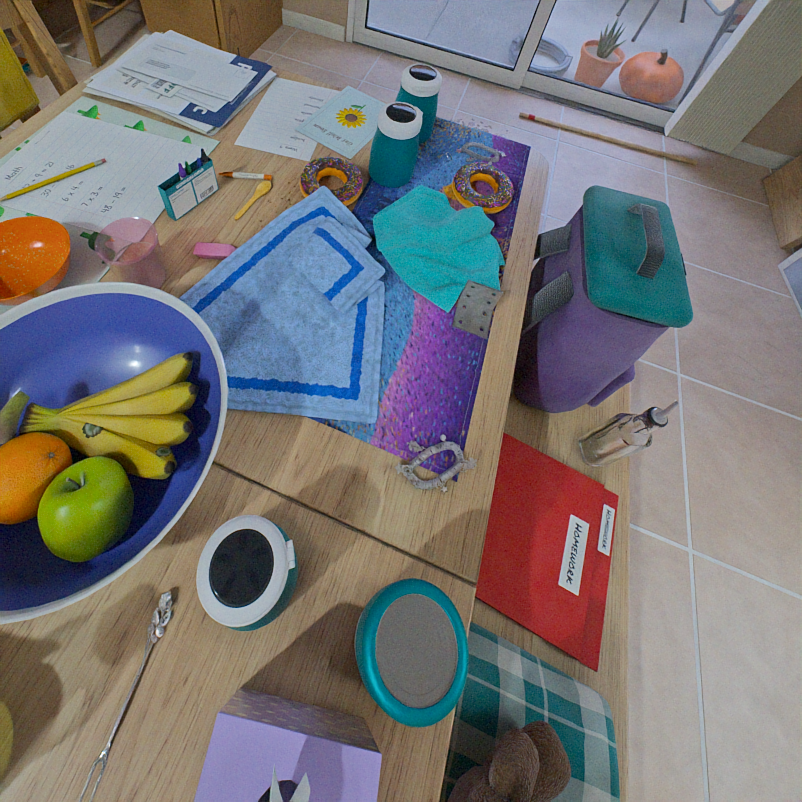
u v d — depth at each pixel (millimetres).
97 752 382
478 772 479
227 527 379
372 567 477
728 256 1785
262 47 2368
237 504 499
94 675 410
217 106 883
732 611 1091
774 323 1612
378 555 483
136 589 448
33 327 516
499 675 605
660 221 702
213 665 421
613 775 552
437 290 677
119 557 423
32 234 652
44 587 398
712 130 2020
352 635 442
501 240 762
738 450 1327
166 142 826
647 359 1479
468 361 625
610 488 810
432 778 391
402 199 794
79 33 2290
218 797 295
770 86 1824
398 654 339
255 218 743
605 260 643
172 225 719
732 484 1268
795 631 1079
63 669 410
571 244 748
